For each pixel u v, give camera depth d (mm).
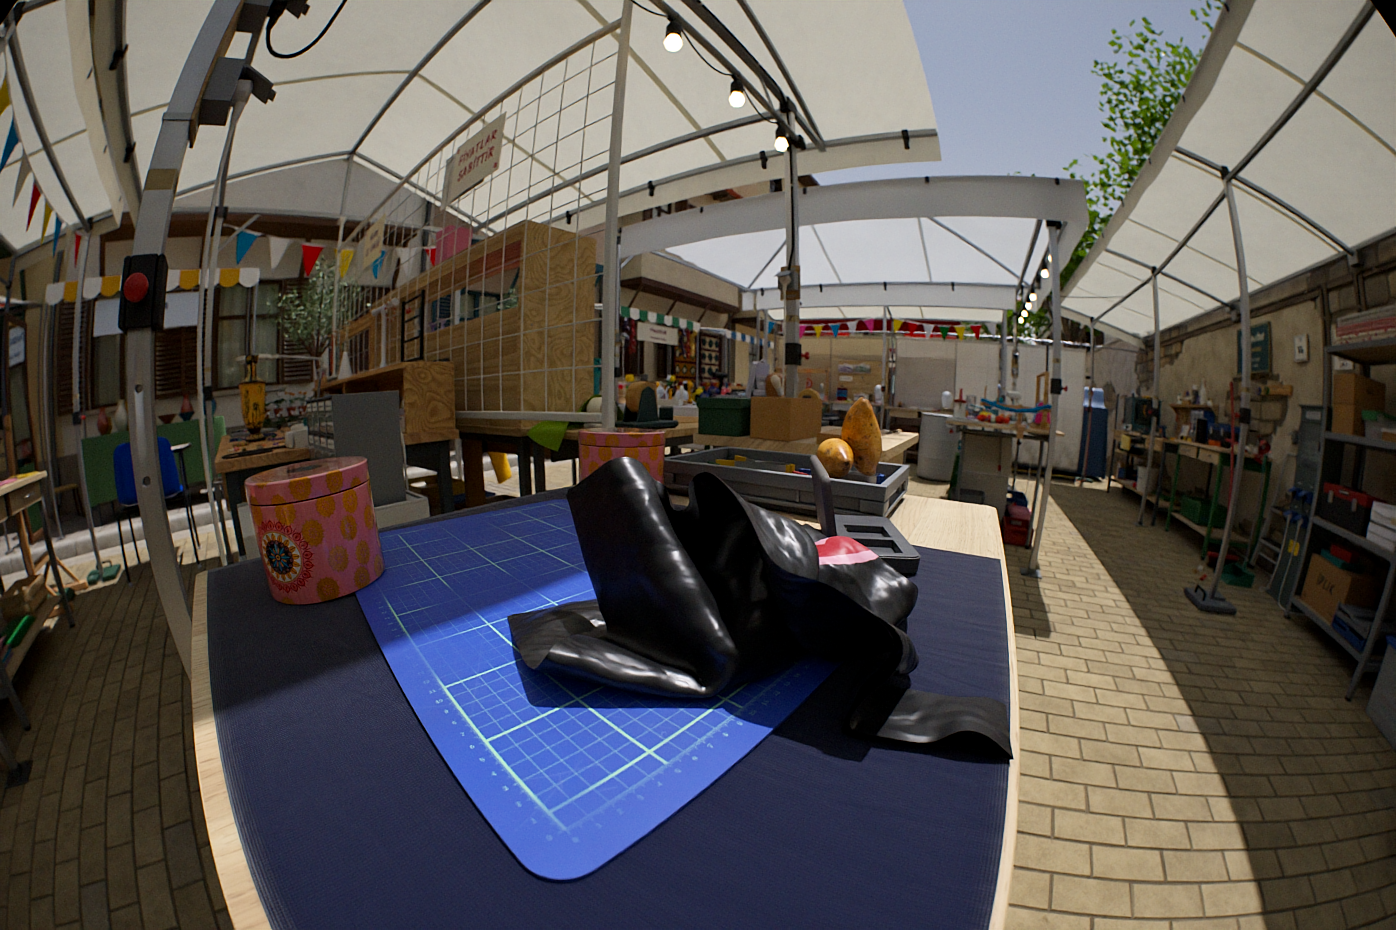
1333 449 809
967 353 5721
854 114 1525
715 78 1478
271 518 241
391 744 155
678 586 219
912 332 5544
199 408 316
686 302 10627
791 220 1491
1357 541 526
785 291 1516
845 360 6680
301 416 4415
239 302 3534
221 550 353
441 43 1217
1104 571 1979
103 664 686
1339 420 677
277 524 243
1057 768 796
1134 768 696
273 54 239
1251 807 370
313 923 65
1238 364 1980
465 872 104
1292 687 616
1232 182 938
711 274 4295
